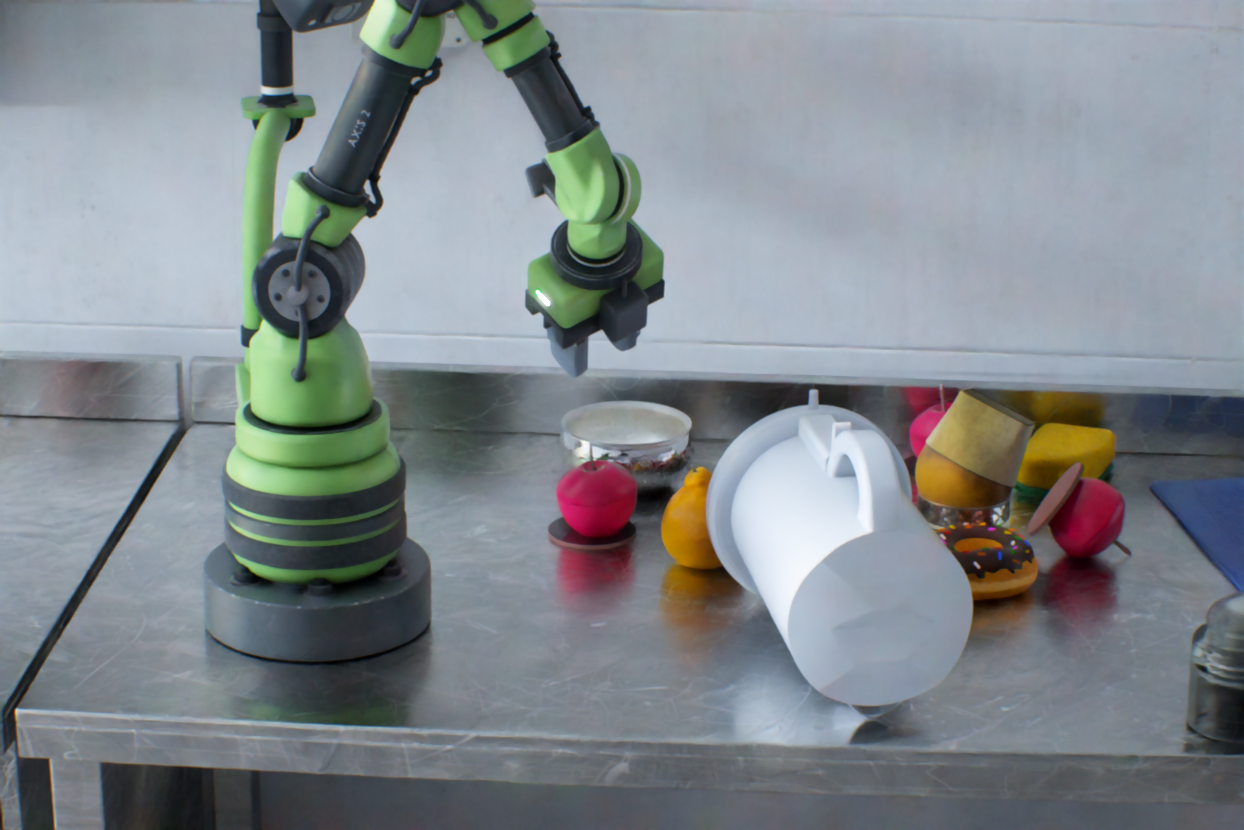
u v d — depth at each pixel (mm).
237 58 2638
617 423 2592
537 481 2553
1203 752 2040
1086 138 2609
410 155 2658
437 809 2876
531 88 2091
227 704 2104
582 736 2064
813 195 2644
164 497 2504
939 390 2631
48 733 2092
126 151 2674
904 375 2695
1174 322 2660
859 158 2630
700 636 2234
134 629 2231
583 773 2072
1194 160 2608
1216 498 2516
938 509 2444
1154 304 2655
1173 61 2579
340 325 2178
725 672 2170
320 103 2647
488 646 2211
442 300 2701
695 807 2856
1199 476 2582
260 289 2137
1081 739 2061
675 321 2693
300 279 2118
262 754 2085
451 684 2144
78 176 2685
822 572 2034
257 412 2177
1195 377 2676
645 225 2664
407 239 2684
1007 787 2053
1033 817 2835
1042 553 2403
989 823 2841
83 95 2659
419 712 2097
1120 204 2627
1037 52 2586
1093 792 2050
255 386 2174
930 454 2445
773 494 2169
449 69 2628
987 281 2659
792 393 2641
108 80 2653
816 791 2064
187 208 2689
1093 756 2041
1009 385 2631
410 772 2081
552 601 2297
